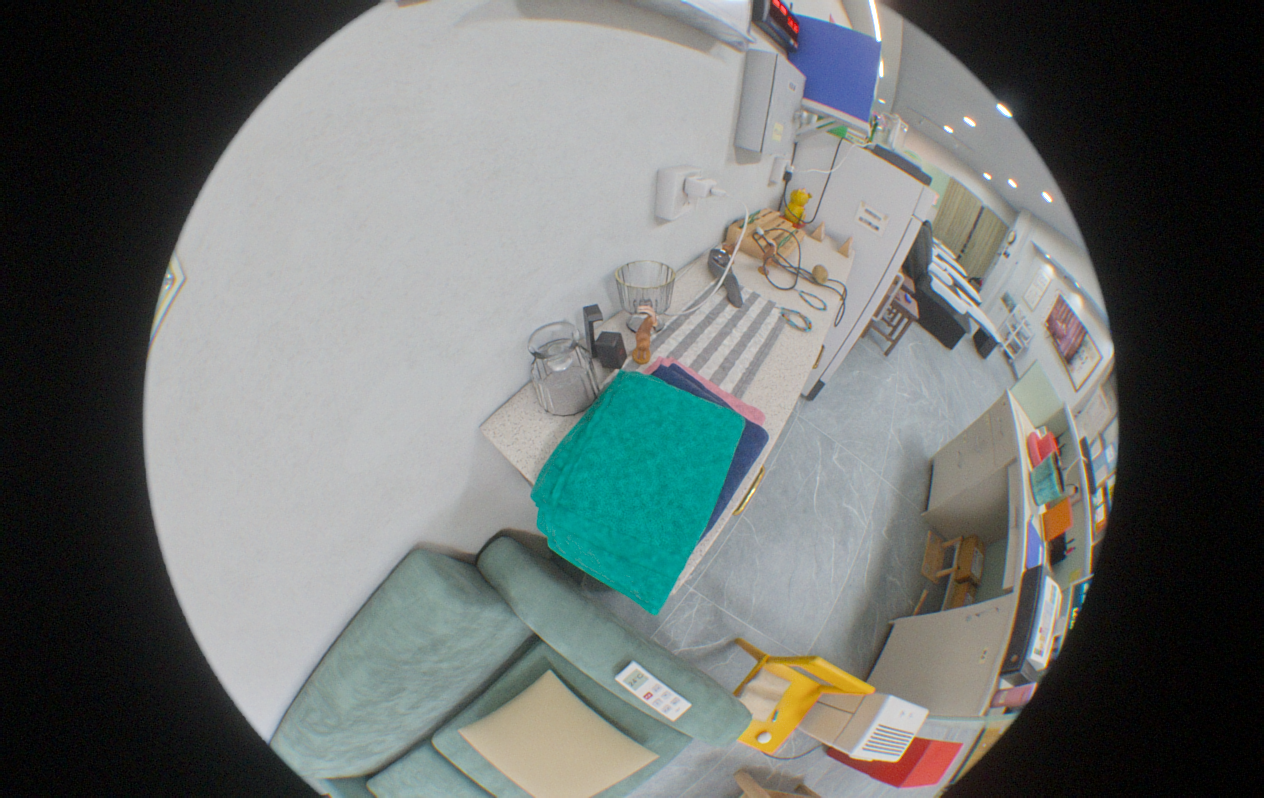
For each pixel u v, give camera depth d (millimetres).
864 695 444
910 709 302
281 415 151
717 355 486
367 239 158
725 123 392
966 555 835
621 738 431
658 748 453
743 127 412
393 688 294
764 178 678
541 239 317
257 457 132
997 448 681
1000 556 635
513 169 225
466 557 578
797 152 706
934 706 277
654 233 482
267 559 149
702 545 339
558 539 343
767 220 724
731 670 865
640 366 468
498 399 425
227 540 89
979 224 2503
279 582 166
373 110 78
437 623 353
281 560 171
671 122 315
